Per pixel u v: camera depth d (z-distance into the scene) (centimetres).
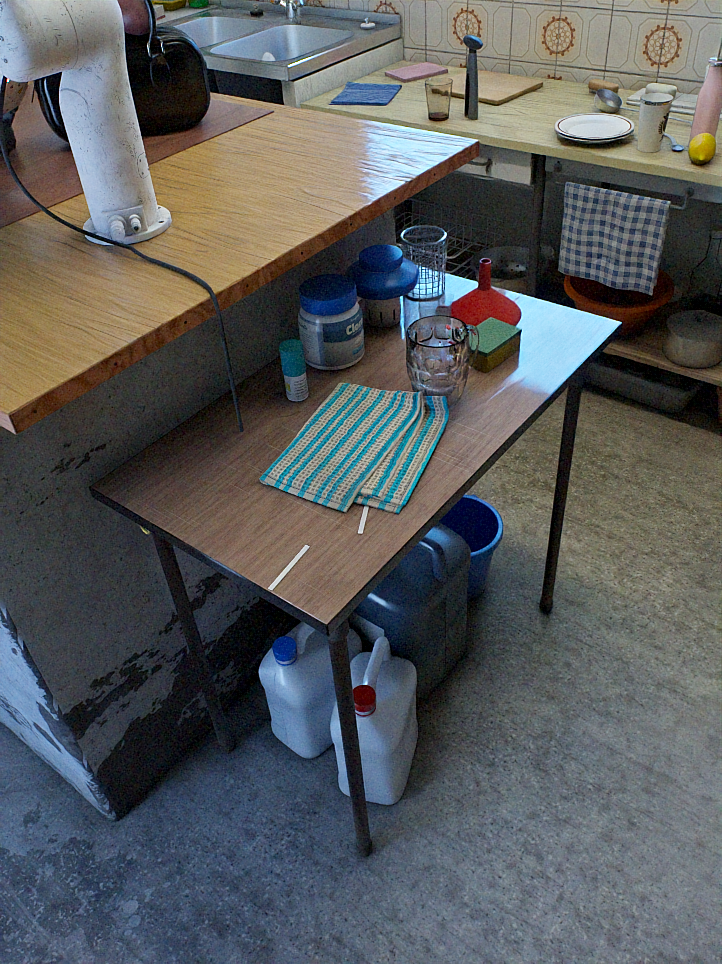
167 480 113.9
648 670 169.7
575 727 160.7
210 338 124.8
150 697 145.8
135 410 117.9
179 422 126.1
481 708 165.3
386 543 101.8
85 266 109.2
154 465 116.6
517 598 186.6
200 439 120.7
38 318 98.9
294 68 230.1
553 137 200.6
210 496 110.7
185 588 131.3
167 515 108.3
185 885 142.2
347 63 246.5
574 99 222.3
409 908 136.9
